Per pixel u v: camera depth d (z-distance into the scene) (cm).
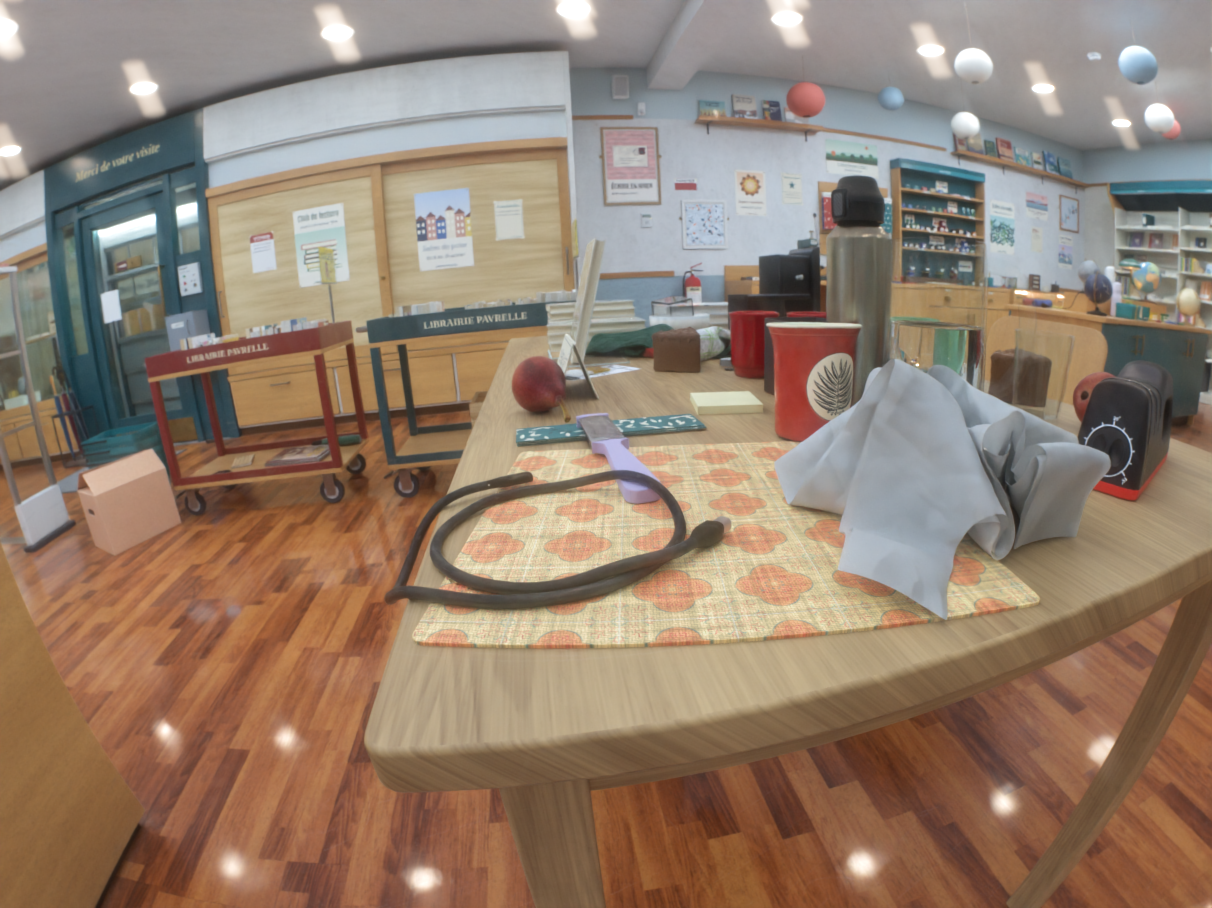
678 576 27.9
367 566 183.5
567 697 19.9
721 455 46.4
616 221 443.1
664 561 28.1
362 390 398.3
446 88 337.6
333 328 236.2
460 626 24.3
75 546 195.5
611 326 126.5
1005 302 461.0
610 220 442.2
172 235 335.0
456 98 341.3
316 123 329.1
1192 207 340.3
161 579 170.4
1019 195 482.6
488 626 24.3
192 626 142.7
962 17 253.0
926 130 448.8
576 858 26.0
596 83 402.6
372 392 400.0
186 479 221.0
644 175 432.9
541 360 63.5
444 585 27.9
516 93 346.7
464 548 32.1
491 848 81.0
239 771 91.8
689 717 18.6
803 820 82.8
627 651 22.6
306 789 90.2
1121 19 184.4
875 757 94.0
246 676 122.7
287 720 108.8
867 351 54.2
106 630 134.9
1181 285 373.9
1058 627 20.9
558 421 61.5
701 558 29.6
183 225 388.5
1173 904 41.8
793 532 31.8
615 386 80.0
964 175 451.8
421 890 71.7
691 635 23.0
